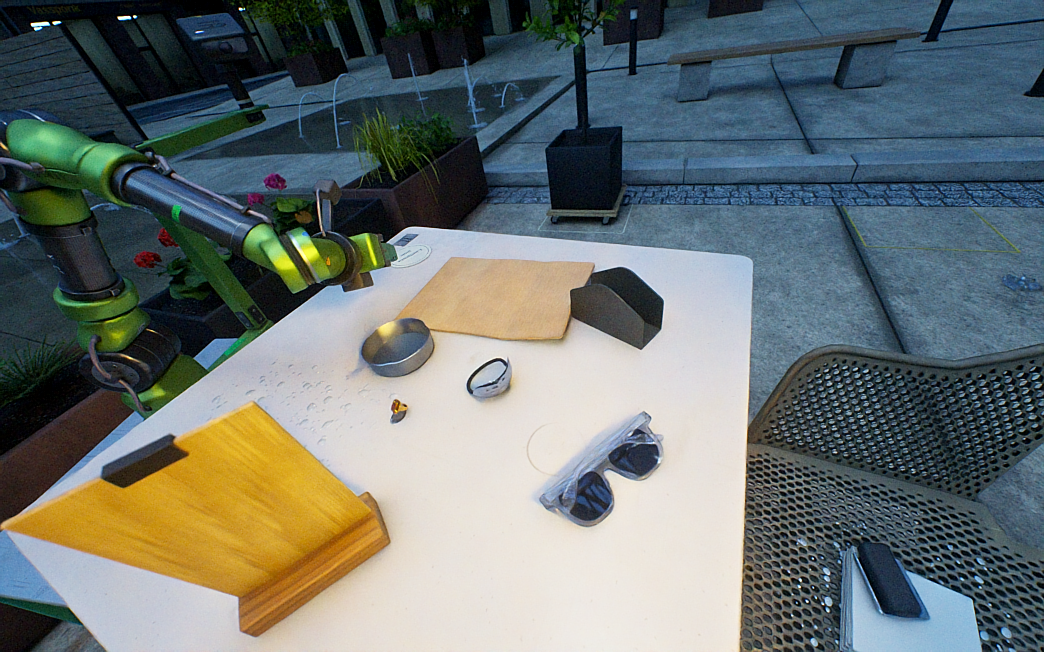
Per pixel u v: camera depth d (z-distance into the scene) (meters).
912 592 0.456
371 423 0.474
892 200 2.103
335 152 4.650
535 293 0.625
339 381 0.541
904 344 1.351
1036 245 1.656
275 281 1.487
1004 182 2.090
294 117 7.572
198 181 4.492
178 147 0.674
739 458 0.375
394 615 0.315
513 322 0.578
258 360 0.604
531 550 0.338
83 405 1.024
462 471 0.406
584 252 0.718
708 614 0.287
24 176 0.391
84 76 5.203
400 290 0.707
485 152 3.856
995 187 2.057
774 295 1.646
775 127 3.311
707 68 4.169
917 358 0.533
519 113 4.882
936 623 0.450
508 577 0.324
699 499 0.351
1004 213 1.869
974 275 1.568
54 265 0.469
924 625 0.450
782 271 1.766
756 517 0.593
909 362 0.537
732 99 4.225
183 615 0.337
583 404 0.451
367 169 3.851
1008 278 1.505
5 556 0.595
